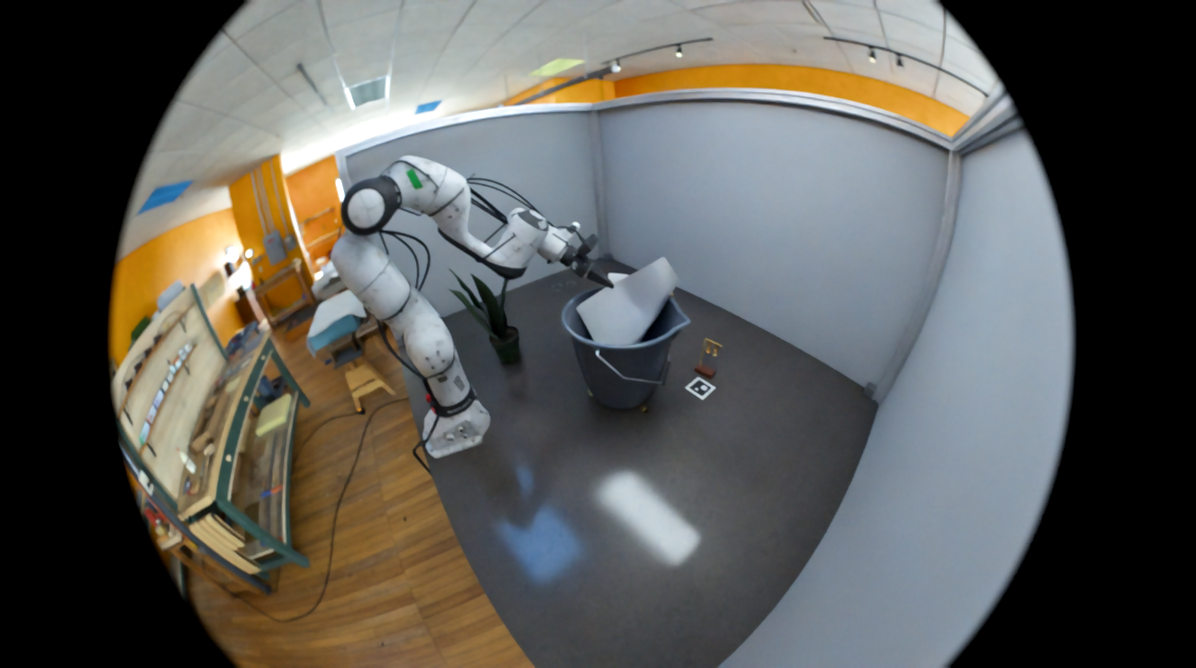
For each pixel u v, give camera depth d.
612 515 0.614
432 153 1.000
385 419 1.903
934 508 0.133
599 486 0.678
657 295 0.791
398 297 0.539
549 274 1.660
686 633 0.373
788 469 0.636
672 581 0.473
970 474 0.094
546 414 0.875
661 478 0.680
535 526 0.600
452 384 0.704
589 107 1.263
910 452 0.287
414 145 0.935
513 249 0.698
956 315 0.271
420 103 4.032
